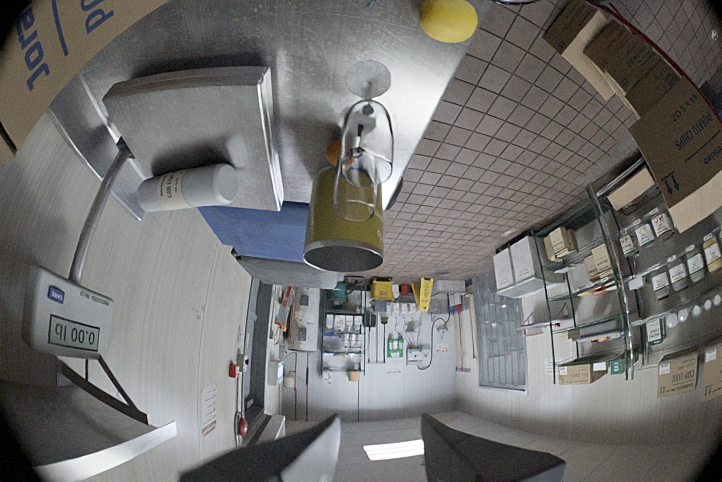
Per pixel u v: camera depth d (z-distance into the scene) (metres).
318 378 4.041
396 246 3.168
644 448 0.598
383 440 2.876
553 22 0.685
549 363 2.405
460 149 1.598
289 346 3.789
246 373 2.140
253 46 0.254
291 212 0.653
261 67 0.263
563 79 0.960
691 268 0.691
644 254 1.412
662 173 0.355
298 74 0.305
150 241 0.597
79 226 0.292
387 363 4.410
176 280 0.769
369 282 4.865
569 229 2.257
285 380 3.664
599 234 2.023
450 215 2.427
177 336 0.746
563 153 1.493
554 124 1.270
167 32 0.196
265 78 0.263
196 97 0.250
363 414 3.885
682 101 0.227
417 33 0.248
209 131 0.308
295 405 3.683
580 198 2.014
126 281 0.474
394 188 0.565
